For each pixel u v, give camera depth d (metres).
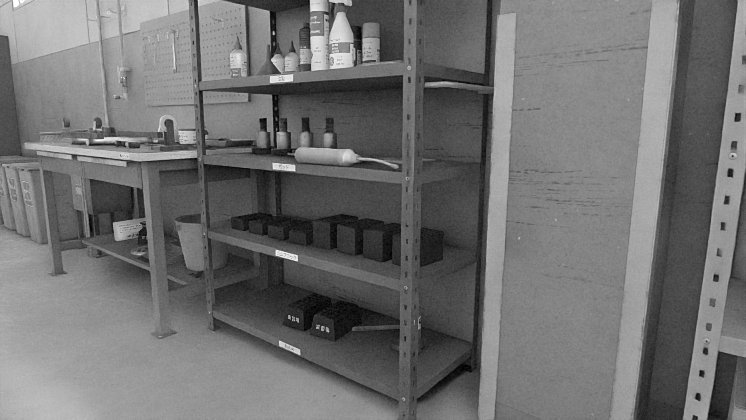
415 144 1.305
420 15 1.254
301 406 1.553
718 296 0.892
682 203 1.300
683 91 1.225
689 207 1.291
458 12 1.641
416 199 1.341
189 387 1.659
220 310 2.086
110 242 2.889
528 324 1.319
